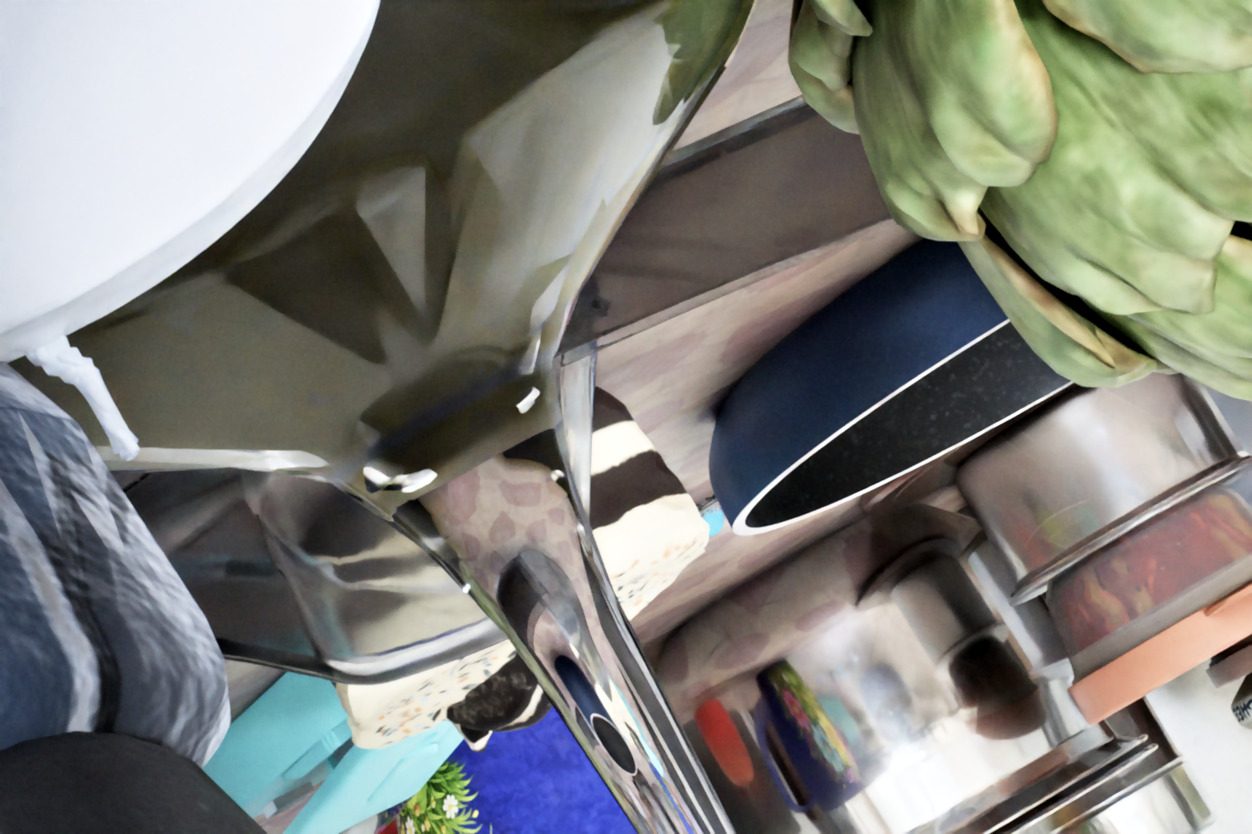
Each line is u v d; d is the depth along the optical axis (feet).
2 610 0.255
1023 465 3.683
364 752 2.554
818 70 1.106
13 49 0.432
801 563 3.932
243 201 0.447
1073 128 1.005
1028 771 3.866
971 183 1.046
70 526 0.269
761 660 3.864
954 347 2.276
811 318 2.376
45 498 0.270
